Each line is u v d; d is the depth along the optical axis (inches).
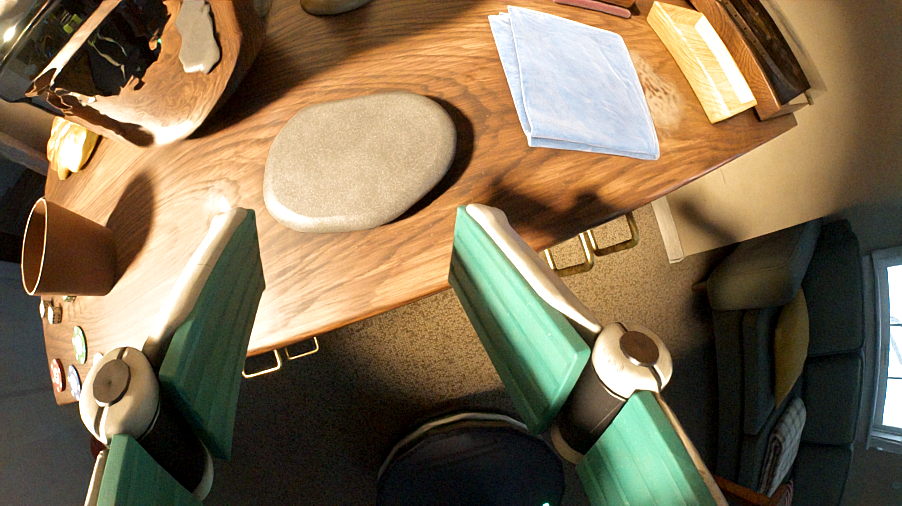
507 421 30.14
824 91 9.17
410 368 36.65
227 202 6.89
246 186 7.02
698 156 8.98
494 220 3.35
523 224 7.64
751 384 26.15
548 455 26.78
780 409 24.28
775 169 18.94
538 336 2.20
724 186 28.28
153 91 3.59
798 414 20.77
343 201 6.46
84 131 5.21
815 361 23.19
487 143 7.87
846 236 17.15
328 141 6.63
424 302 38.09
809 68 9.91
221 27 4.23
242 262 2.60
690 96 9.56
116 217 6.14
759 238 33.22
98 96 2.32
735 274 30.30
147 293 6.06
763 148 19.96
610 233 42.31
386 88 7.84
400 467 25.20
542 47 8.14
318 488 32.05
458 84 8.08
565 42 8.32
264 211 6.99
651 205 44.14
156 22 2.48
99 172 6.15
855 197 8.49
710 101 8.91
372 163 6.65
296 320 6.70
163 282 6.23
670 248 42.15
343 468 33.23
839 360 17.46
